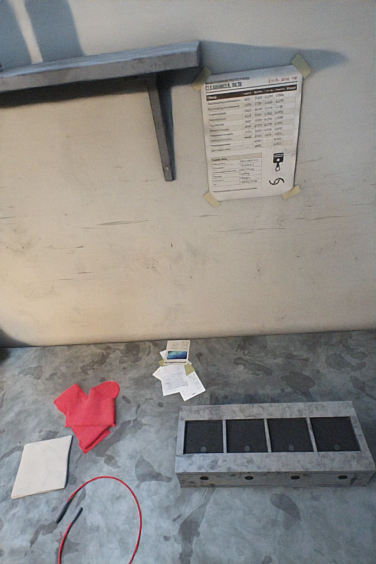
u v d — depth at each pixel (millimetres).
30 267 1022
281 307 1094
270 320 1136
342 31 625
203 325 1164
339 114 716
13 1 614
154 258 983
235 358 1106
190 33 635
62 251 979
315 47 642
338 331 1159
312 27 622
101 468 877
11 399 1082
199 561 703
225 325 1160
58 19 629
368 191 826
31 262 1010
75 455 912
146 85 694
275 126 732
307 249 943
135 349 1188
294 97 694
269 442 786
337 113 715
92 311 1138
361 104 702
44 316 1163
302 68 661
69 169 817
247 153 772
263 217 883
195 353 1142
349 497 761
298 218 881
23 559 741
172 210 879
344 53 646
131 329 1191
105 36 643
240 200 854
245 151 769
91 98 714
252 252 957
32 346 1275
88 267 1014
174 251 964
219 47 648
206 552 713
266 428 813
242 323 1150
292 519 741
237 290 1053
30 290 1085
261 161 783
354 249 938
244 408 861
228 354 1122
